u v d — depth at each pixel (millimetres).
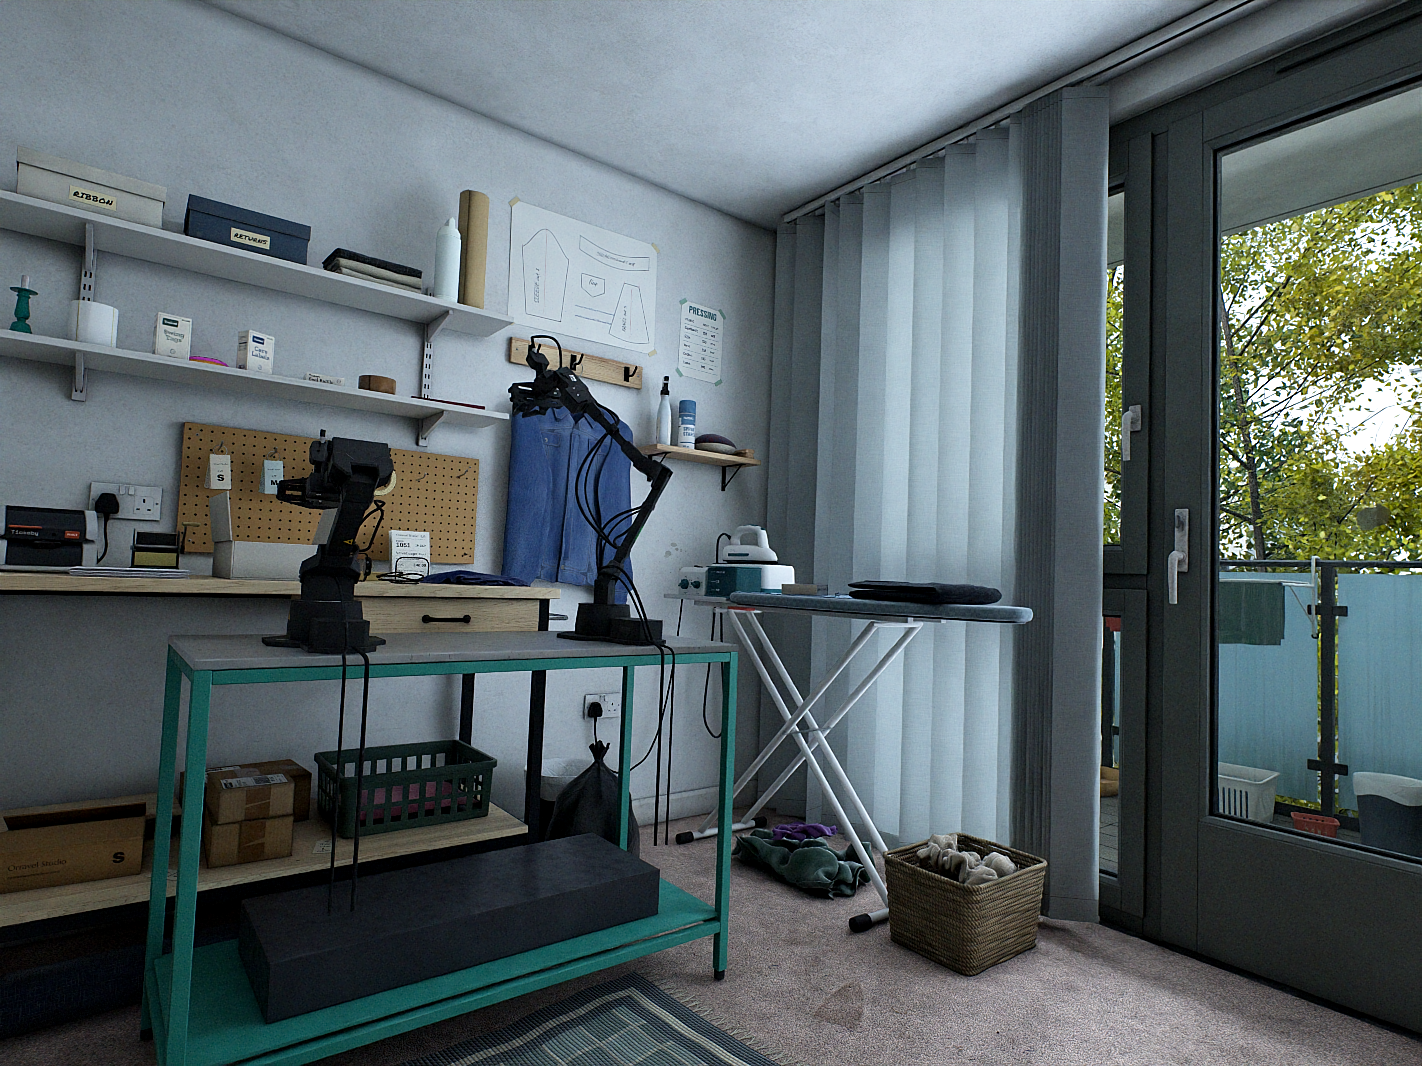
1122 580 2241
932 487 2592
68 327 1812
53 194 1761
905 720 2564
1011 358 2346
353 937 1416
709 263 3173
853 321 2899
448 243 2316
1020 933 1992
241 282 2166
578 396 1898
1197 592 2071
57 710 1913
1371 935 1752
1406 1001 1699
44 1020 1517
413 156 2458
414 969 1458
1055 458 2211
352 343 2340
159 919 1516
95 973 1580
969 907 1867
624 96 2467
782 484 3143
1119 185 2330
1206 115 2125
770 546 3137
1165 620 2128
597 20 2133
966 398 2515
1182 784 2071
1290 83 1975
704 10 2080
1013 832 2239
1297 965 1853
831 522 2872
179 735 2062
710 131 2642
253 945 1430
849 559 2852
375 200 2386
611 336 2885
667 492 3029
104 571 1527
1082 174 2235
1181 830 2066
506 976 1500
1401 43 1806
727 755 1830
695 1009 1682
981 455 2420
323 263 2236
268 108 2214
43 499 1903
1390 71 1819
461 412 2315
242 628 2154
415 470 2427
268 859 1751
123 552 1997
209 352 2118
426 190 2481
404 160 2441
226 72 2153
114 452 1989
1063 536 2190
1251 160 3121
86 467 1954
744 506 3266
